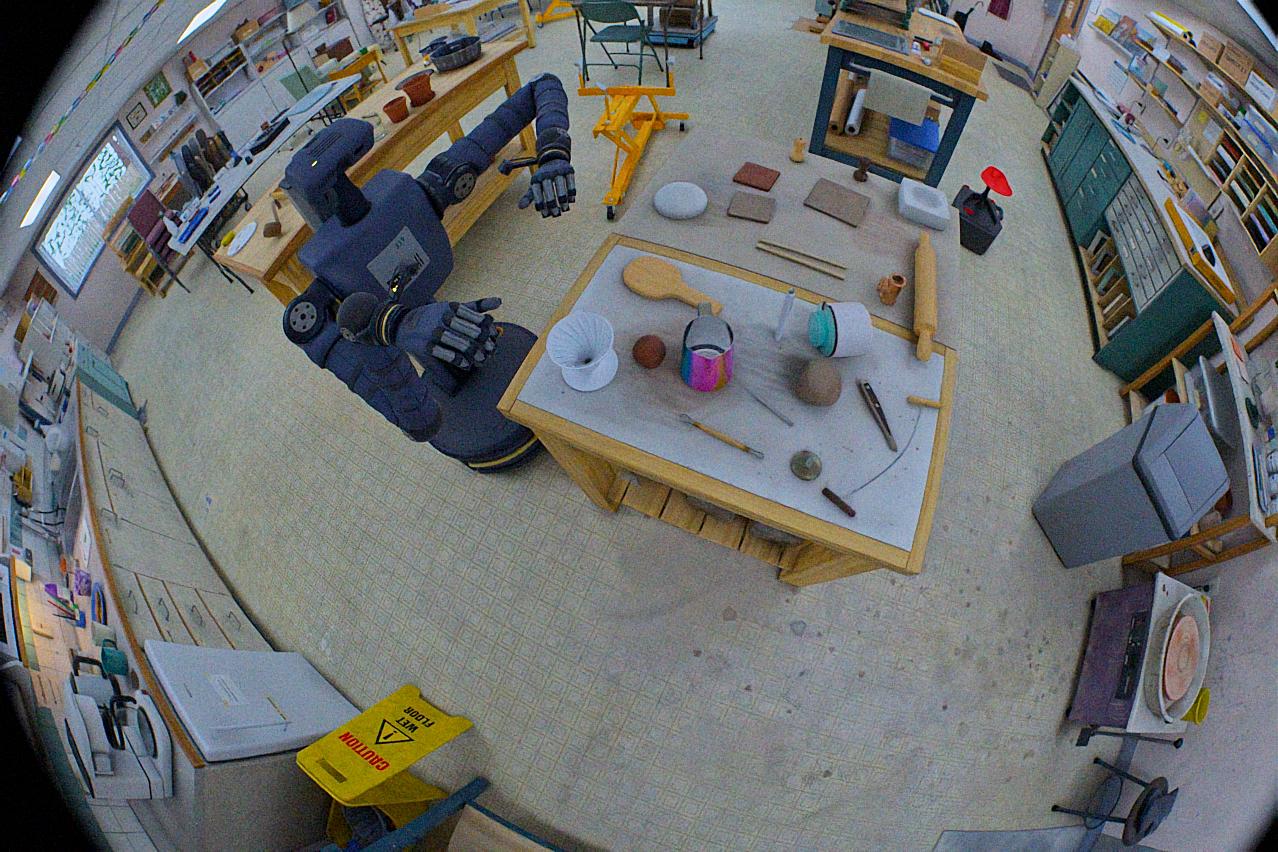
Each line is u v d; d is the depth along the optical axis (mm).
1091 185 1752
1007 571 1372
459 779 1146
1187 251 964
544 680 1309
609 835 1079
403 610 1393
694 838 1072
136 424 1599
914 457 723
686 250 916
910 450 728
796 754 1185
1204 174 942
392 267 784
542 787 1152
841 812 1079
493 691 1289
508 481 1584
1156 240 1159
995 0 3005
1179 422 748
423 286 883
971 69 1207
